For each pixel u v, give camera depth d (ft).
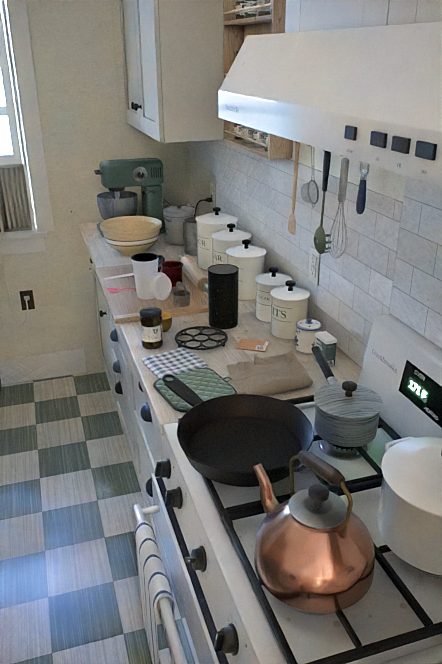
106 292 7.413
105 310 9.637
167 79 7.704
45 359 11.554
